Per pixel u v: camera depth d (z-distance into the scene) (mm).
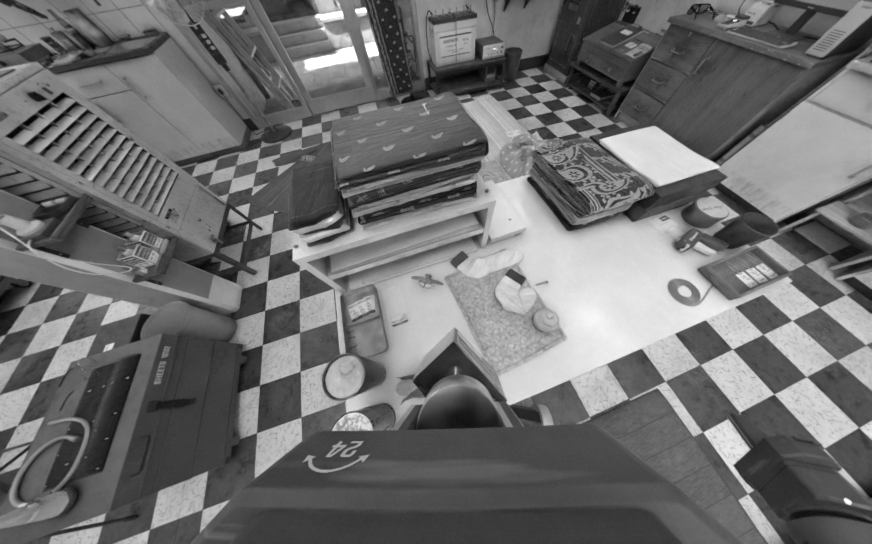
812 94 1159
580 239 641
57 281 783
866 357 1051
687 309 524
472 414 89
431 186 404
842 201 1362
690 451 917
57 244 726
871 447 887
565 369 476
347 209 448
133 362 804
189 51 1828
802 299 1211
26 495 626
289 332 1277
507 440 53
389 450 51
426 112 405
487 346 505
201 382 946
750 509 823
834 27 1042
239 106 2249
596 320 524
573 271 591
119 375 777
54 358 1266
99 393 760
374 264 528
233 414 1033
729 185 1551
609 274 582
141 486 674
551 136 2096
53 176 712
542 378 470
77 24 1476
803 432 926
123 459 662
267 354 1221
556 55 2592
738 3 1495
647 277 571
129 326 1143
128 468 663
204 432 894
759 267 558
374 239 444
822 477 231
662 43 1653
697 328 1168
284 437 1024
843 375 1020
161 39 1631
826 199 1254
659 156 623
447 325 538
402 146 355
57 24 1509
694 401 1008
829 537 204
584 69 2272
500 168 1192
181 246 1110
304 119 2526
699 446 923
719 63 1416
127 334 1121
